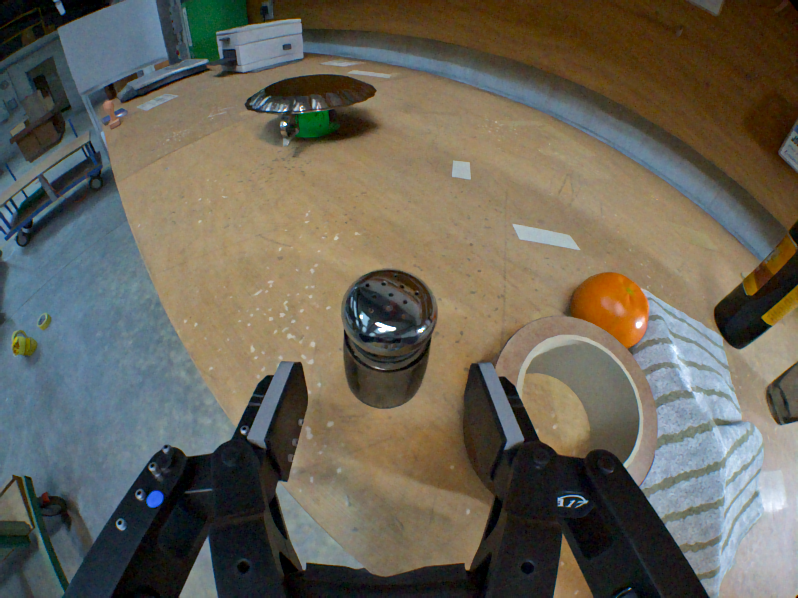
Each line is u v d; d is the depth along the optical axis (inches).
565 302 9.00
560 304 8.93
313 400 6.70
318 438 6.19
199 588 23.00
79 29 37.62
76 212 66.06
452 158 14.03
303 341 7.59
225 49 25.72
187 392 39.31
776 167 9.19
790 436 5.48
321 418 6.47
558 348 6.22
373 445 6.20
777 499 4.08
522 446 2.67
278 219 10.38
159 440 34.14
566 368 6.84
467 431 6.14
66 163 93.94
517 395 3.60
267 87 13.06
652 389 5.76
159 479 2.02
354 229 10.24
